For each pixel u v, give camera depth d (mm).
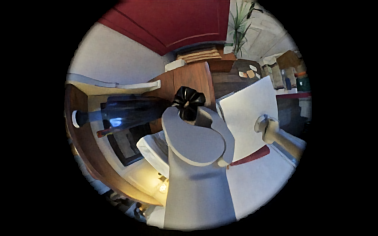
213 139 52
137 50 240
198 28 204
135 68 286
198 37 309
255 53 365
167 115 88
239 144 231
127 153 151
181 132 60
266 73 423
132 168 129
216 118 84
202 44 628
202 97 193
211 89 202
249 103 208
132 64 250
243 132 225
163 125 67
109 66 92
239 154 224
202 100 193
